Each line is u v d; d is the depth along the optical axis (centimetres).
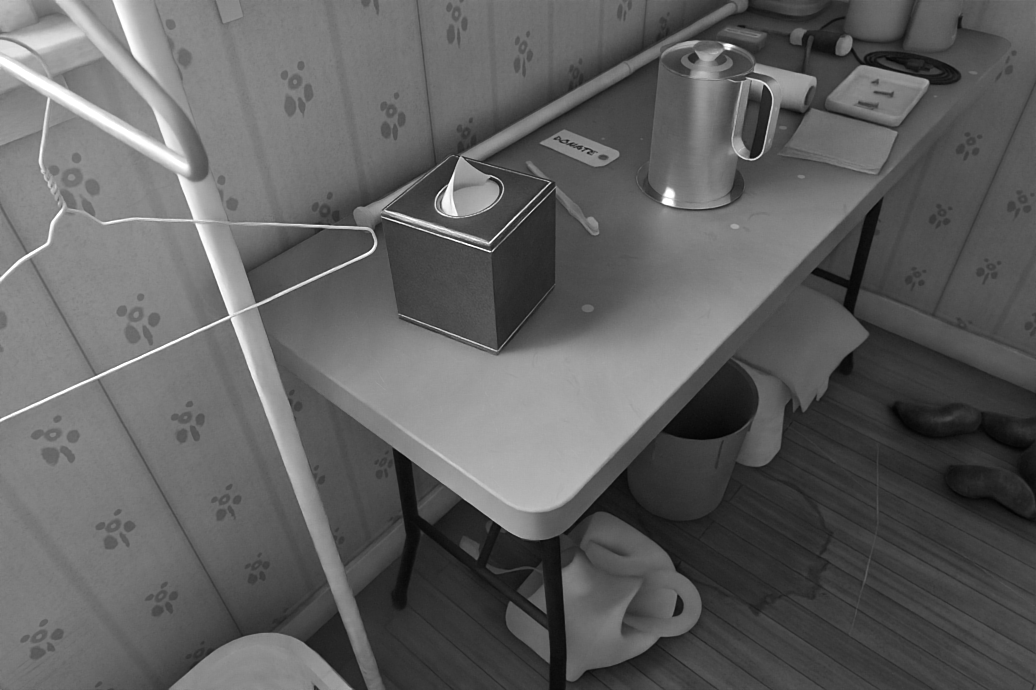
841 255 190.5
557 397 74.4
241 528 112.8
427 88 103.1
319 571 132.8
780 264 88.7
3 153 67.9
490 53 109.4
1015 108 148.6
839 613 138.0
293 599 130.6
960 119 156.1
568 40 121.6
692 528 151.8
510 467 68.4
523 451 69.6
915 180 168.6
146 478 95.5
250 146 86.4
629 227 94.9
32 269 74.1
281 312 84.9
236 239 90.4
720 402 154.2
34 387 79.4
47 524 87.6
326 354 79.8
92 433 86.9
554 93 124.8
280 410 67.7
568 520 67.7
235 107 82.9
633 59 125.2
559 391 75.0
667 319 82.2
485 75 110.6
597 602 128.8
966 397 174.9
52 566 90.6
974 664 130.6
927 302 182.0
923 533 149.4
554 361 78.0
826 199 98.2
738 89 88.9
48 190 72.1
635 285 86.6
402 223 73.7
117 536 96.0
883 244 181.6
